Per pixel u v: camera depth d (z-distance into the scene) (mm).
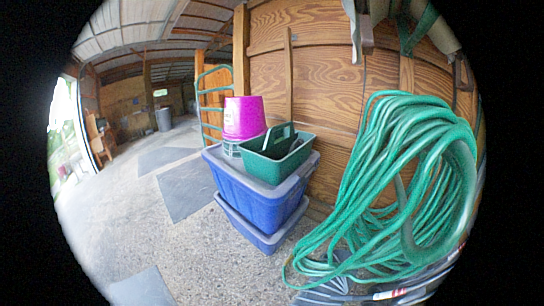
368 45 253
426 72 241
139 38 1214
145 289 266
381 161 244
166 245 724
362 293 354
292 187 460
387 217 627
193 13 2058
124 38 853
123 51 1647
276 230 629
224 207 792
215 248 814
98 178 1171
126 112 2879
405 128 175
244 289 533
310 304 311
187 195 1339
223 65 1190
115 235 530
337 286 352
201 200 1294
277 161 402
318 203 984
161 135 3626
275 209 486
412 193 146
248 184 467
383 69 434
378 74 466
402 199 266
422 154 140
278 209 500
